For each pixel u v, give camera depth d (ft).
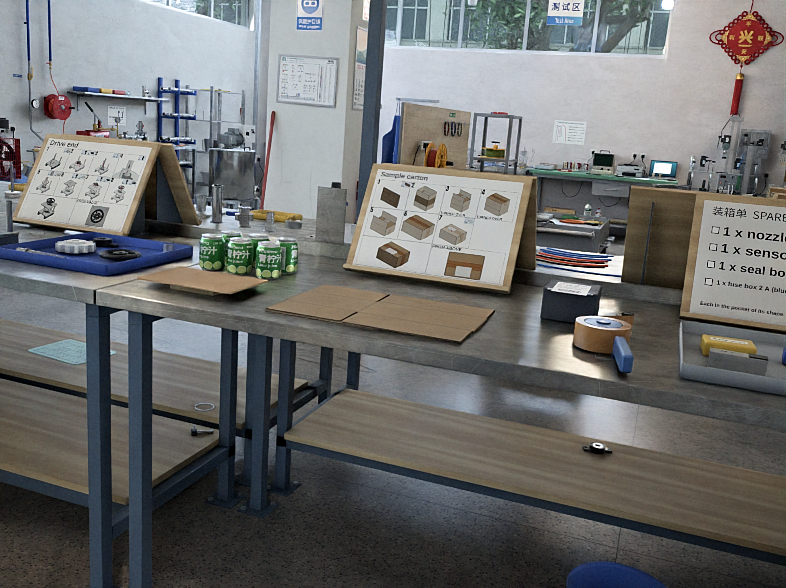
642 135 32.150
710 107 31.038
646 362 4.738
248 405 8.482
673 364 4.736
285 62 16.811
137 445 5.941
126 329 14.188
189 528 7.626
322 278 6.527
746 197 6.223
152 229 8.228
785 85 29.950
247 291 5.858
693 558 7.738
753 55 30.039
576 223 14.307
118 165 7.961
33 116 24.444
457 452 8.127
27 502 7.897
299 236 8.710
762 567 7.663
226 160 24.269
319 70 16.558
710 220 6.045
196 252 7.296
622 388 4.319
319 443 8.161
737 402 4.118
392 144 36.141
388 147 36.103
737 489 7.724
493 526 8.083
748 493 7.653
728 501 7.449
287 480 8.555
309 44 16.544
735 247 5.920
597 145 32.869
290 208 17.422
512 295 6.392
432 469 7.733
